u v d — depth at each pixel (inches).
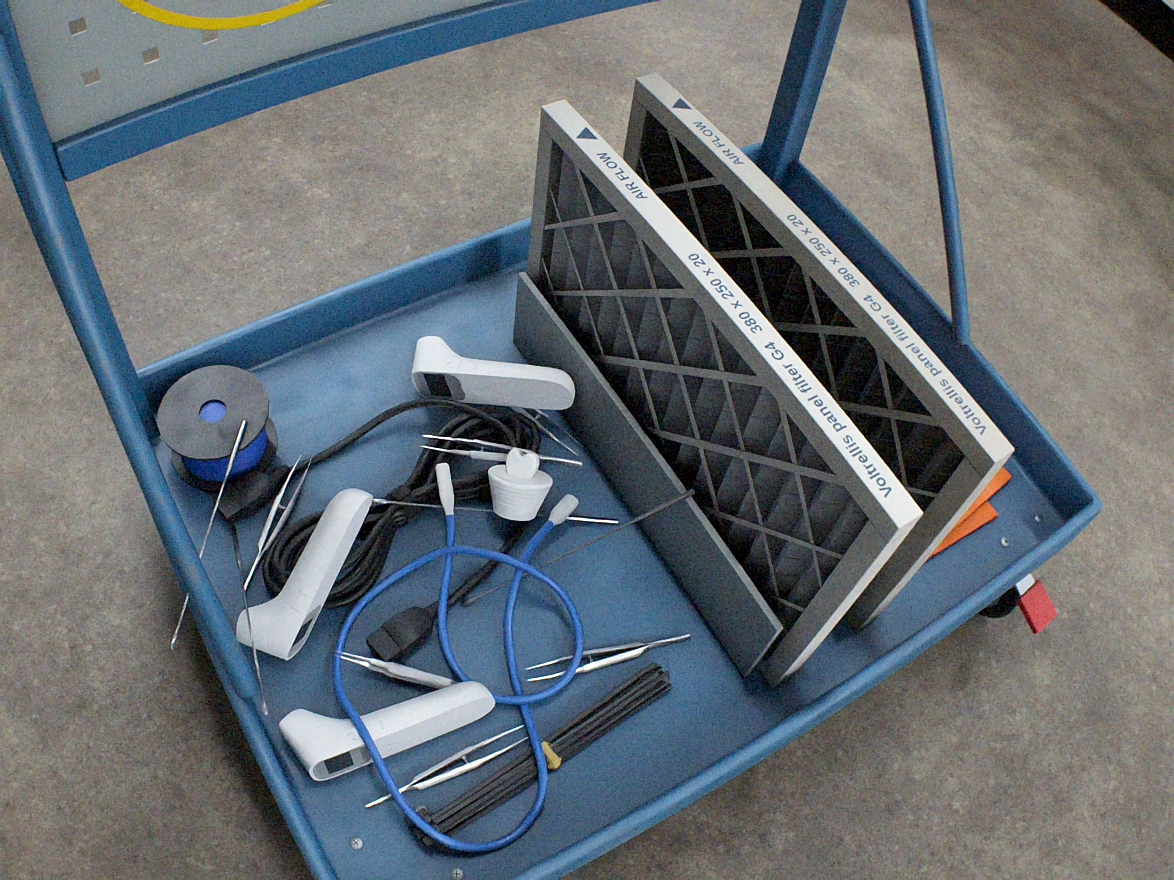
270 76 23.37
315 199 45.19
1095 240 46.33
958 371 33.65
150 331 40.87
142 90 22.09
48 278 42.51
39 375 39.57
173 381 32.09
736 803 31.00
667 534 29.26
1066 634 34.18
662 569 30.01
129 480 36.98
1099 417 39.88
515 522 30.77
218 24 21.70
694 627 29.01
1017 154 49.74
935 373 21.95
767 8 55.90
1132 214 47.88
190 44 21.76
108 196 45.38
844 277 23.45
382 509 30.35
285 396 33.08
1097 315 43.30
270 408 32.81
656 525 29.72
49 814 30.01
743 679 28.15
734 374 23.54
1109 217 47.51
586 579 29.79
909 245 44.97
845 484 20.97
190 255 43.23
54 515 36.07
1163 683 32.93
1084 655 33.69
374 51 24.32
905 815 30.63
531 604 29.33
